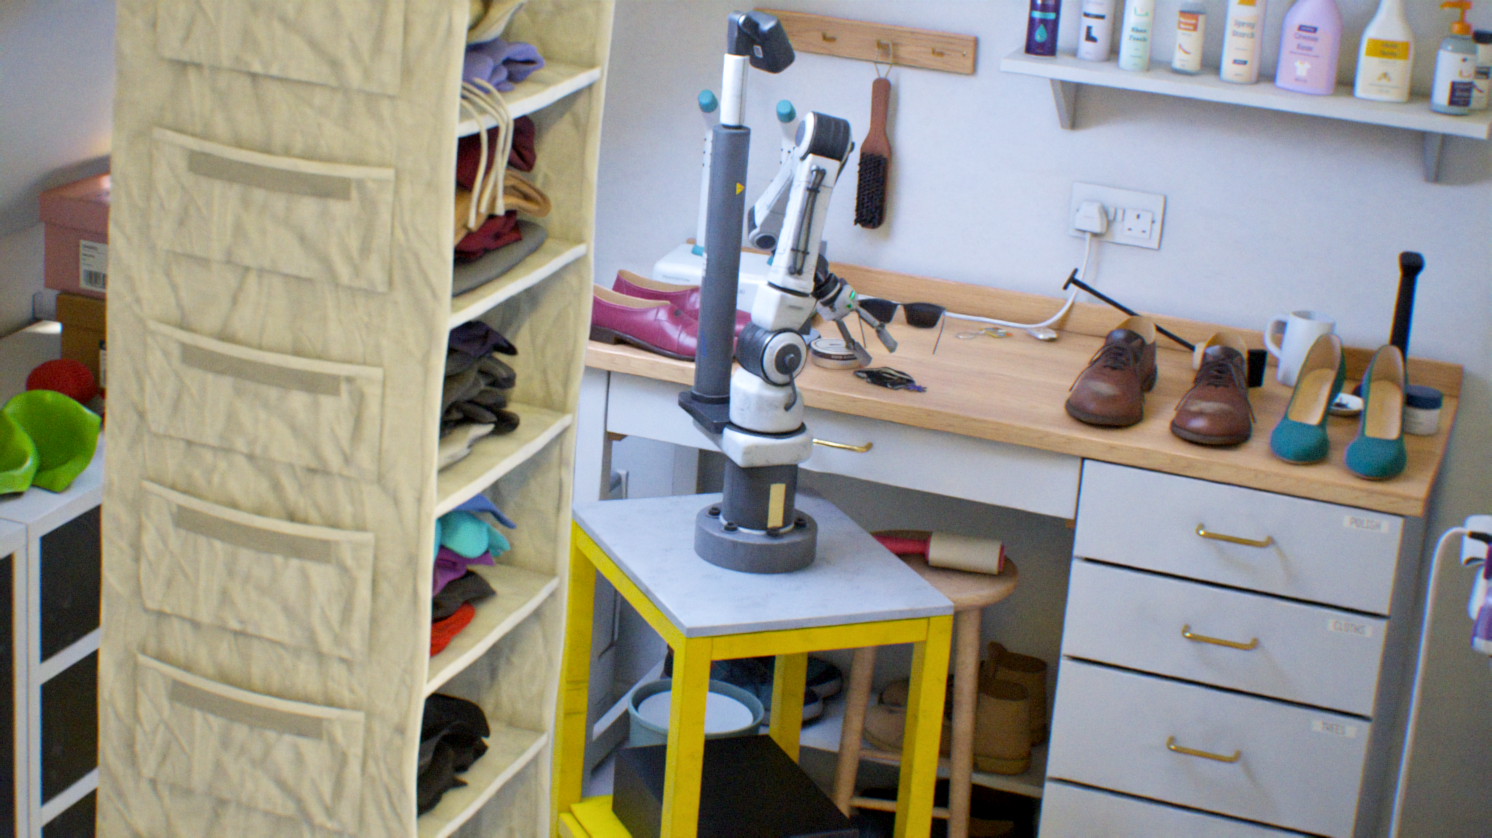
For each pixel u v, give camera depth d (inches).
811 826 149.04
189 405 87.06
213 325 86.20
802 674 161.70
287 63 82.75
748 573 145.90
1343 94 157.14
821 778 183.70
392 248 83.03
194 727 90.00
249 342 85.81
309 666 88.14
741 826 148.52
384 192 82.56
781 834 147.89
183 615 89.21
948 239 171.81
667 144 177.55
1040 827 155.87
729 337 148.16
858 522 178.81
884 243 173.50
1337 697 147.29
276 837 90.32
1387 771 169.10
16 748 111.48
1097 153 166.83
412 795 87.70
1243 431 149.80
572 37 92.25
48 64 104.12
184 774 90.74
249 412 86.19
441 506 85.93
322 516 86.49
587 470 162.29
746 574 145.74
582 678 156.57
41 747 113.40
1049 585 174.77
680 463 179.77
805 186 144.02
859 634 142.07
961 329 168.12
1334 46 155.56
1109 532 150.04
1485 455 162.12
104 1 100.19
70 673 114.65
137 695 90.74
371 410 84.57
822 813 150.65
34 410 116.09
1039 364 161.93
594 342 160.49
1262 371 159.86
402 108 82.02
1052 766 154.68
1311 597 146.53
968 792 167.41
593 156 92.91
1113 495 149.44
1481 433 161.90
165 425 87.66
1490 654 119.61
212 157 84.39
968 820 168.29
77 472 114.02
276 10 82.33
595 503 154.83
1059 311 168.90
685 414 158.96
